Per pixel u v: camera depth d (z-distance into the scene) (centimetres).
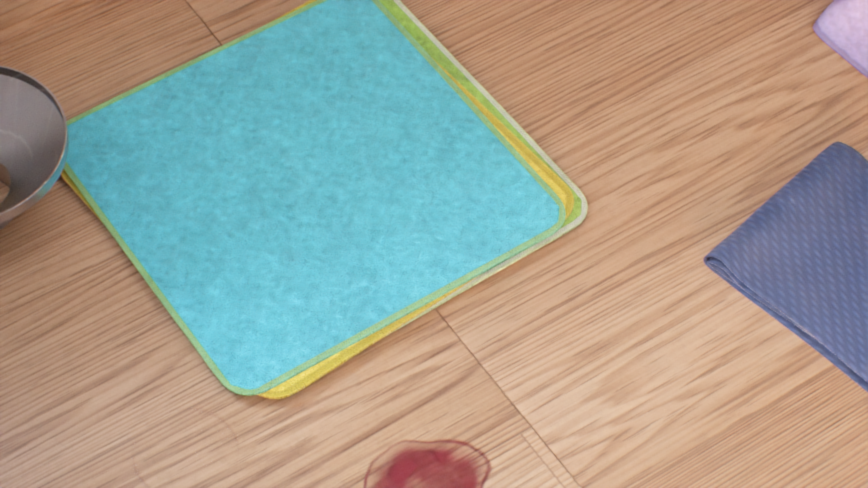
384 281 126.6
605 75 138.6
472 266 127.5
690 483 119.7
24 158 128.9
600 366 124.5
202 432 120.9
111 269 127.8
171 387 122.7
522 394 123.2
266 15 141.1
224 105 134.8
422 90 136.0
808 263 128.9
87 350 124.1
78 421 121.1
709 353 125.3
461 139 133.6
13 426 120.7
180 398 122.3
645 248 130.0
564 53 139.7
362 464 119.9
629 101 137.3
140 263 127.0
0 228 129.4
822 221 130.9
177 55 138.7
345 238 128.5
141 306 126.2
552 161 133.2
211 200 130.0
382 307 125.4
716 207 132.1
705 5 142.8
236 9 141.4
